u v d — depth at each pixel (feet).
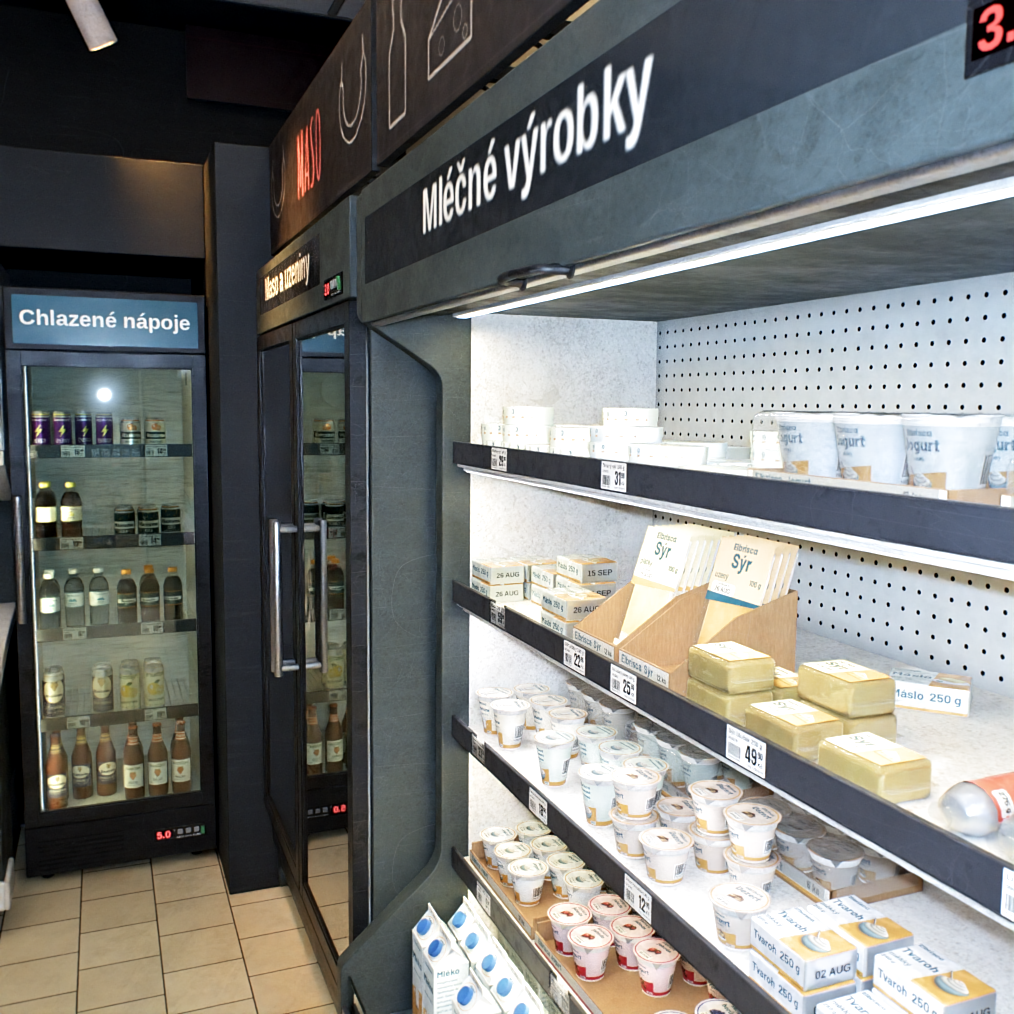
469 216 4.285
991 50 1.767
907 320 4.764
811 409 5.427
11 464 10.176
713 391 6.291
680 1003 5.077
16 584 10.303
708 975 3.814
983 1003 3.240
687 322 6.545
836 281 4.582
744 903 3.929
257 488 10.249
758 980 3.676
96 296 10.331
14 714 11.158
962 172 1.966
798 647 5.136
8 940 9.643
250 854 10.596
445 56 4.908
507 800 6.813
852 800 3.041
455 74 4.781
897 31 1.984
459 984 6.163
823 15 2.182
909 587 4.803
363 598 6.535
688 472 3.839
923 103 1.930
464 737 6.373
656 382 6.933
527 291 4.885
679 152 2.739
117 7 11.899
